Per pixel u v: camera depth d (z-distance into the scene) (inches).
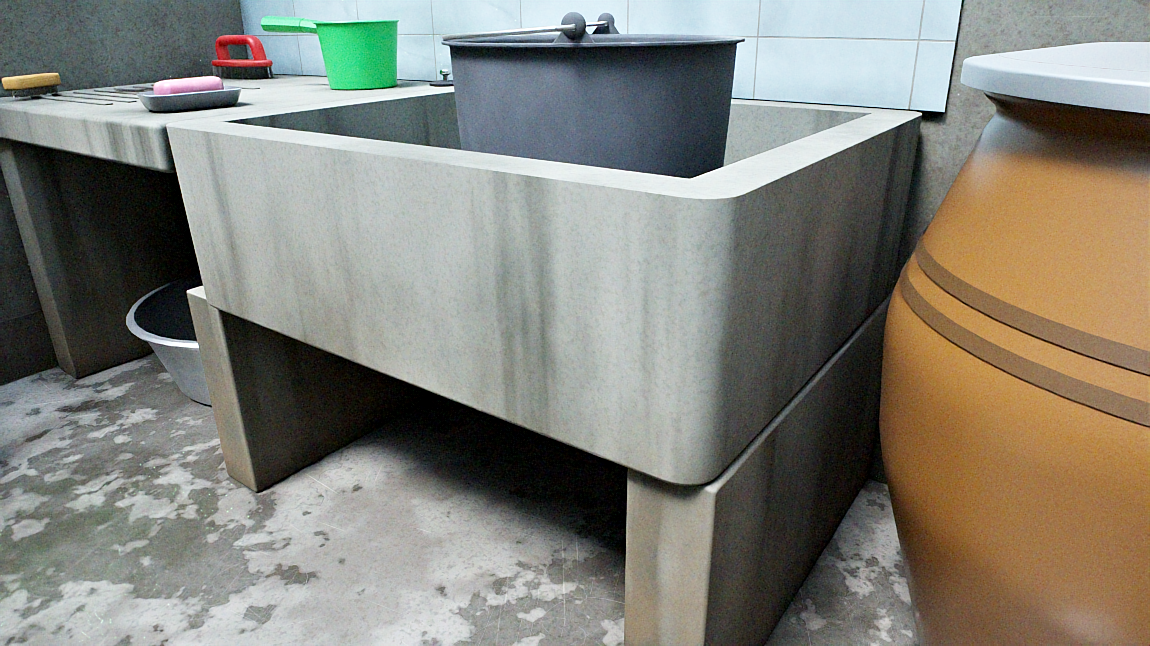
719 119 27.09
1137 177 16.60
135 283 56.91
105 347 56.08
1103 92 16.11
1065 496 17.68
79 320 54.13
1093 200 17.37
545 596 34.05
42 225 50.78
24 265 53.72
